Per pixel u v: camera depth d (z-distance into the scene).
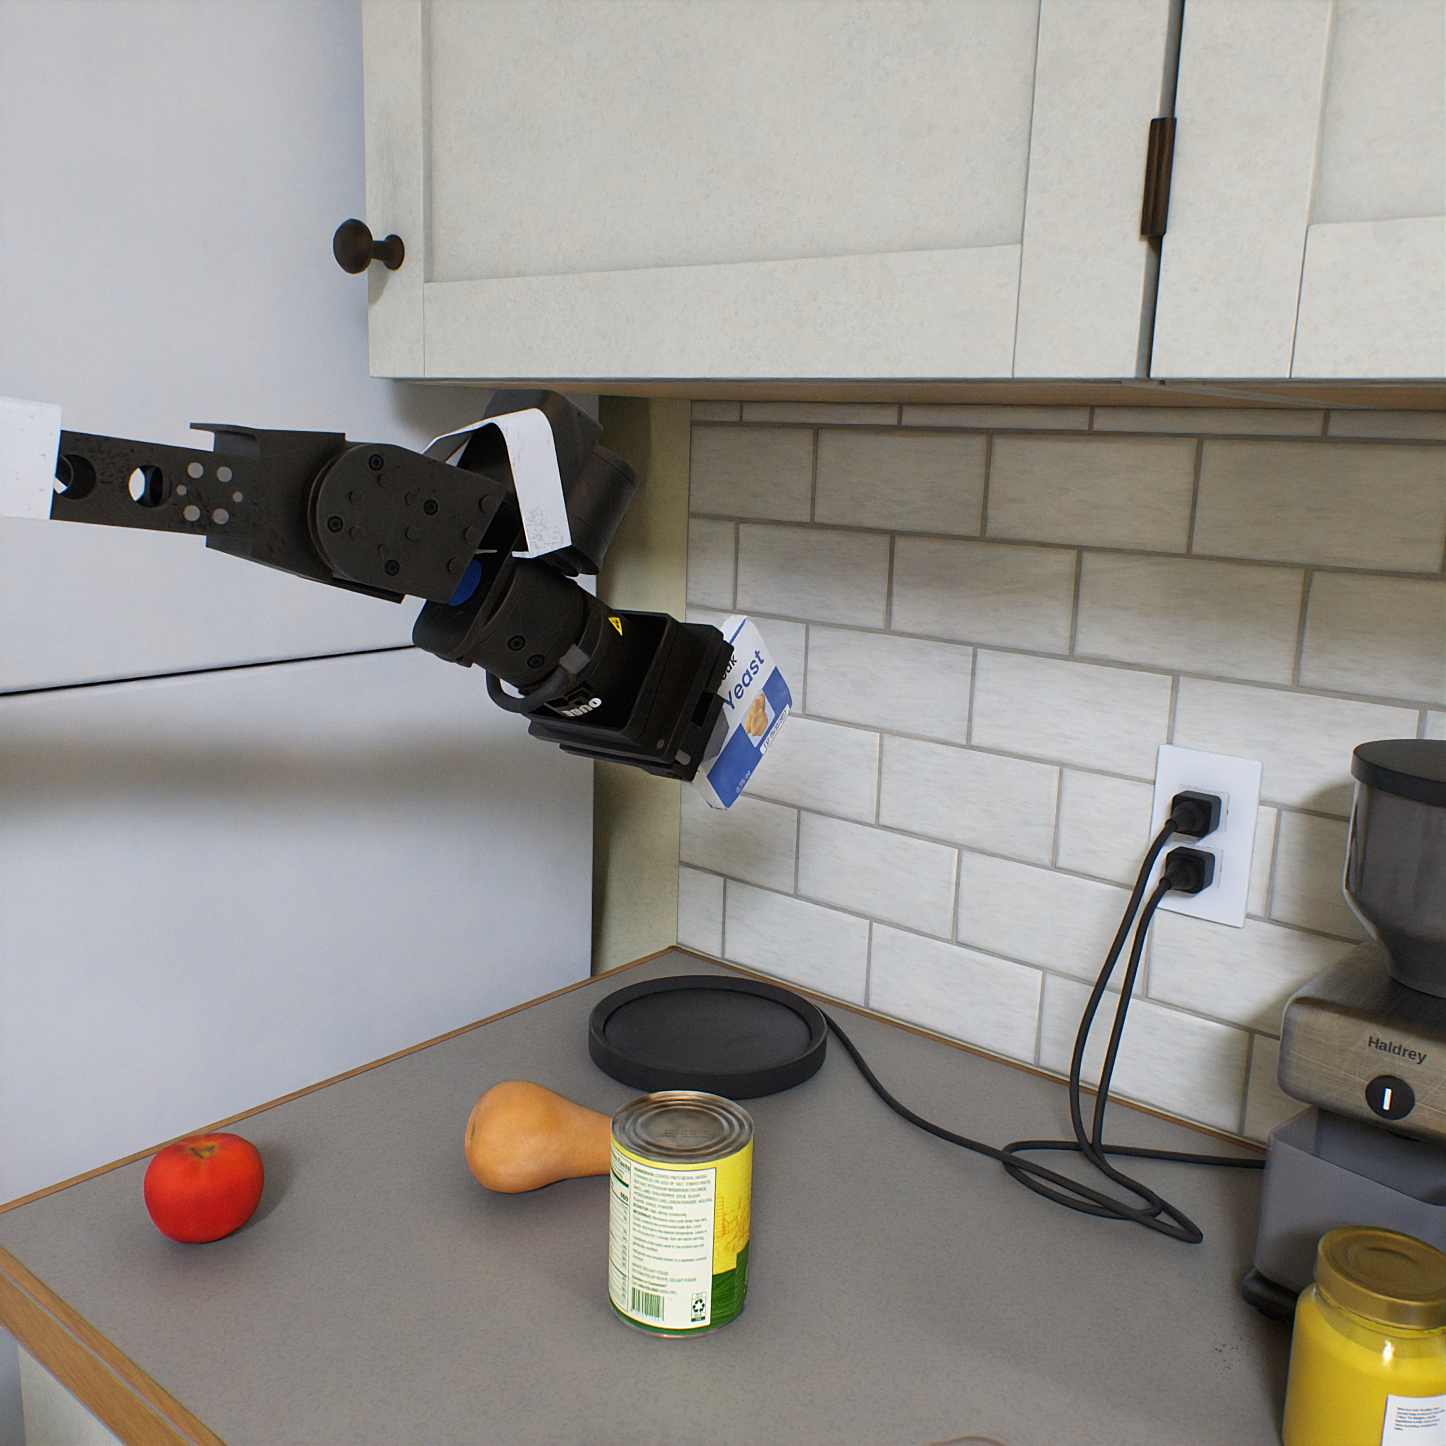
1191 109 0.558
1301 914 0.900
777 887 1.183
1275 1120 0.930
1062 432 0.961
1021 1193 0.870
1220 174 0.554
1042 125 0.599
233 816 0.944
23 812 0.834
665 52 0.735
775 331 0.705
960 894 1.065
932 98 0.639
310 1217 0.818
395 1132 0.919
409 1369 0.690
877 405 1.053
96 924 0.881
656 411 1.202
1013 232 0.623
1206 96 0.554
